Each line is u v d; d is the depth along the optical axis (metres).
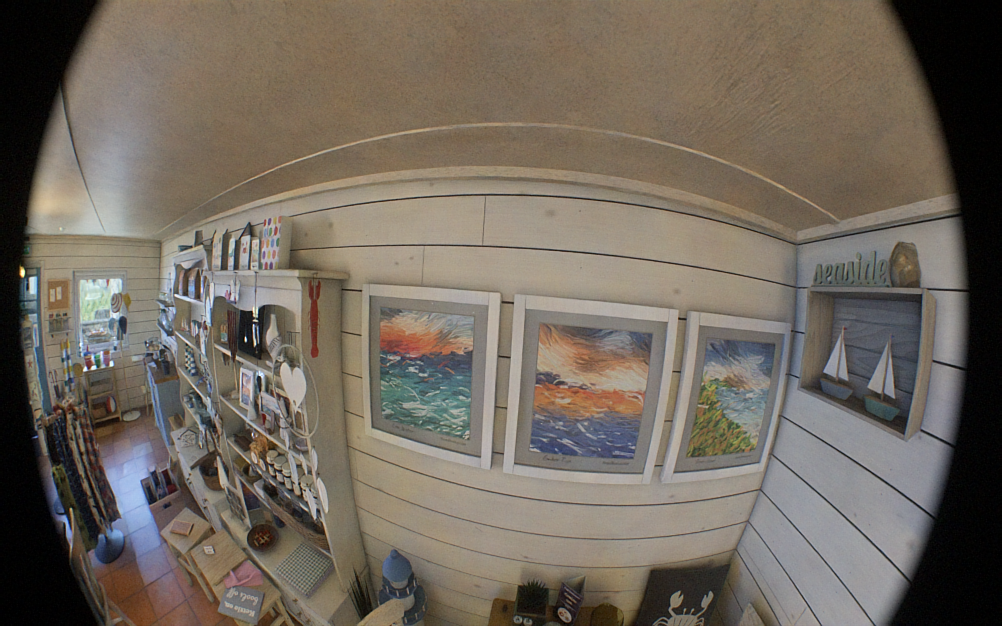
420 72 0.404
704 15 0.170
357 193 0.968
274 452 0.984
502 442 0.887
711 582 0.609
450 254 0.894
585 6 0.236
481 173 0.829
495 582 0.927
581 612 0.749
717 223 0.695
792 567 0.318
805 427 0.485
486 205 0.861
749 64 0.193
